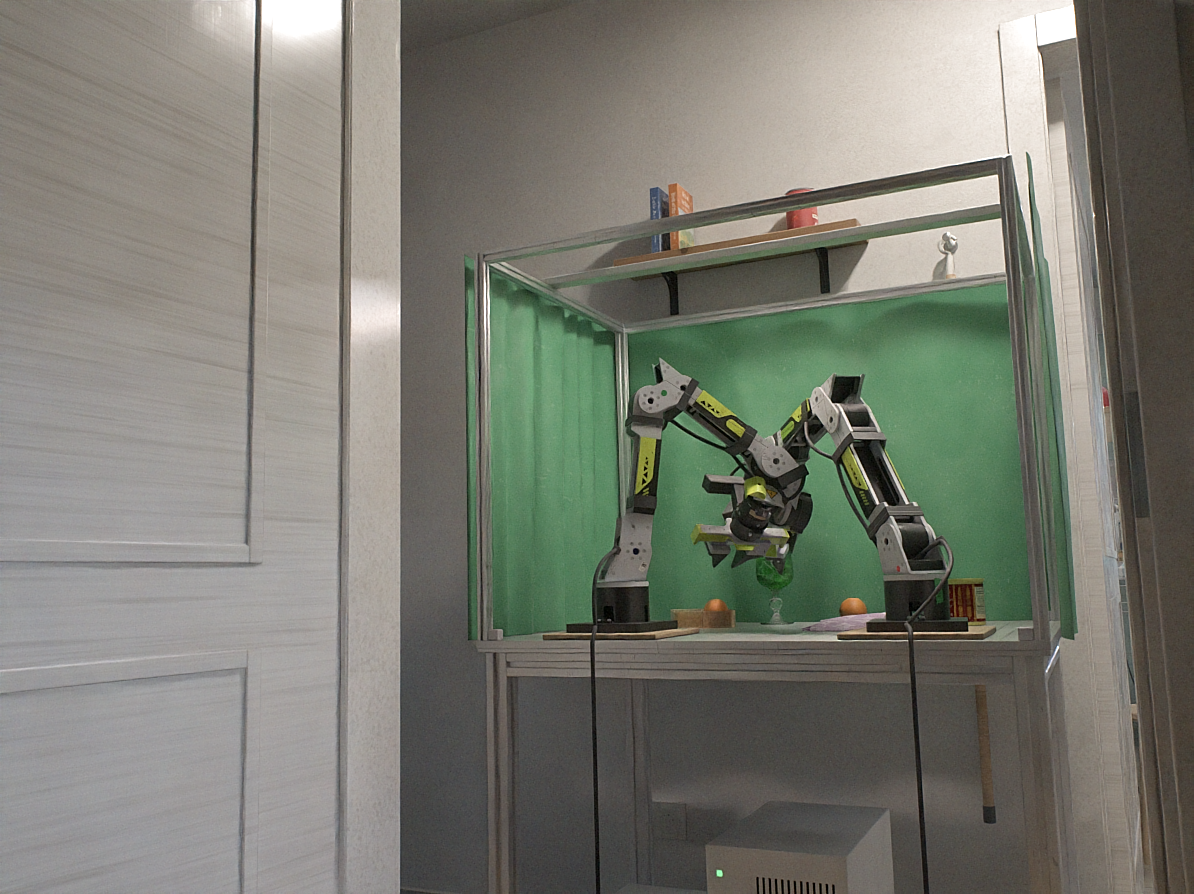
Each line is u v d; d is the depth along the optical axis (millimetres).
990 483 2056
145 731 1100
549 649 1709
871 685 2325
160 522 1139
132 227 1139
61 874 1006
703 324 2366
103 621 1068
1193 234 976
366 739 1445
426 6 2862
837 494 2184
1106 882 2066
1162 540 960
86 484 1065
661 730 2530
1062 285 2396
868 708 2322
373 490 1502
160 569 1133
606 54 2805
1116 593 2879
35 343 1030
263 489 1265
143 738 1097
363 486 1483
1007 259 1468
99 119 1115
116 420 1102
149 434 1136
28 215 1035
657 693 2545
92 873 1034
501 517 1907
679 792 2493
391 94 1620
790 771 2383
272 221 1323
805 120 2537
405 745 2849
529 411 2018
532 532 1993
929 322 2138
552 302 2162
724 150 2623
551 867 2619
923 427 2120
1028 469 1431
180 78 1214
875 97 2466
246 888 1192
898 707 2294
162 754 1116
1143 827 3101
